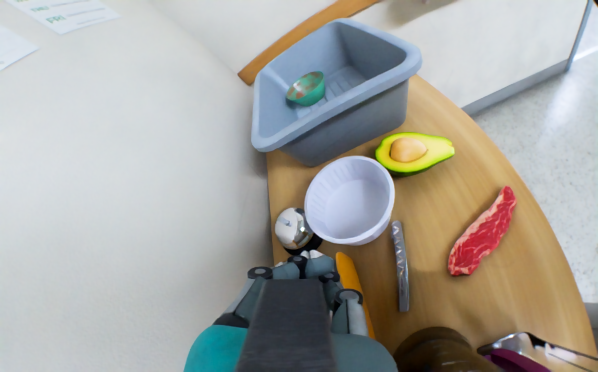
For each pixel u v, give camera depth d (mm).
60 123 124
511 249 110
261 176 458
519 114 443
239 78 616
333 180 293
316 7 401
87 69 157
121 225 168
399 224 215
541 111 335
